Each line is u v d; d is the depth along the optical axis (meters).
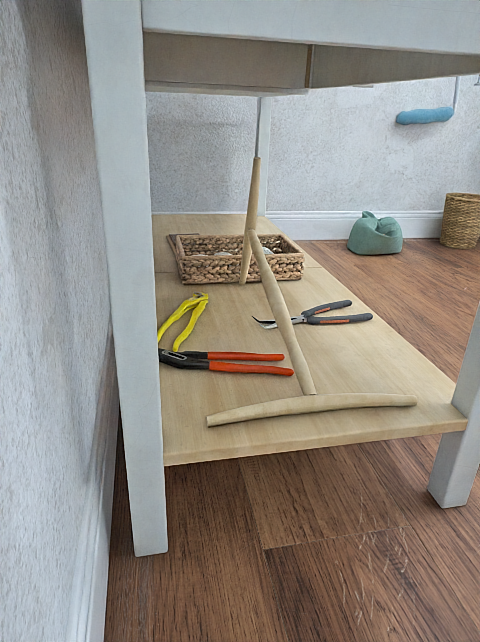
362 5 0.386
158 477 0.546
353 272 1.712
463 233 2.040
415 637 0.519
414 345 1.184
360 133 1.975
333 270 1.725
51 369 0.387
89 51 0.350
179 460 0.544
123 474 0.732
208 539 0.627
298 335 0.834
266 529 0.646
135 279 0.435
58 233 0.452
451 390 0.685
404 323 1.307
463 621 0.538
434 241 2.189
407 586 0.576
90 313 0.658
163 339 0.799
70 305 0.497
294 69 1.136
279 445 0.567
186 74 1.090
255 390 0.665
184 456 0.543
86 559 0.465
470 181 2.184
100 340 0.767
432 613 0.545
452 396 0.670
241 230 1.544
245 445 0.557
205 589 0.562
